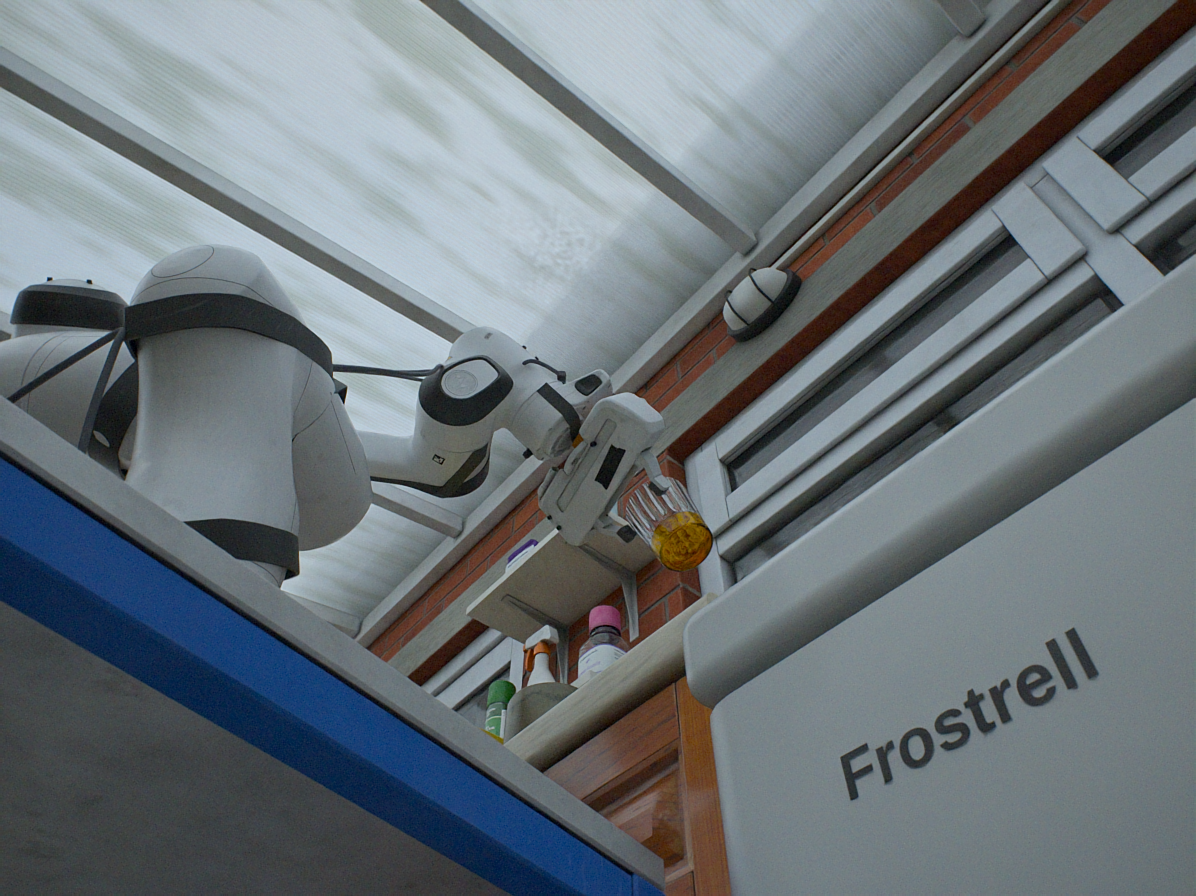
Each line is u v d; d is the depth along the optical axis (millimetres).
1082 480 346
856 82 1950
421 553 2792
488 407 1011
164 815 376
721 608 476
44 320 819
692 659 475
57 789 364
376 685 324
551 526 2257
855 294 1728
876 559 407
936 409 1482
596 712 611
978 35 1722
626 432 990
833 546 432
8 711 329
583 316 2383
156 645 264
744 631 452
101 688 320
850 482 1562
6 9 1613
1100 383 357
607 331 2354
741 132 2069
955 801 322
